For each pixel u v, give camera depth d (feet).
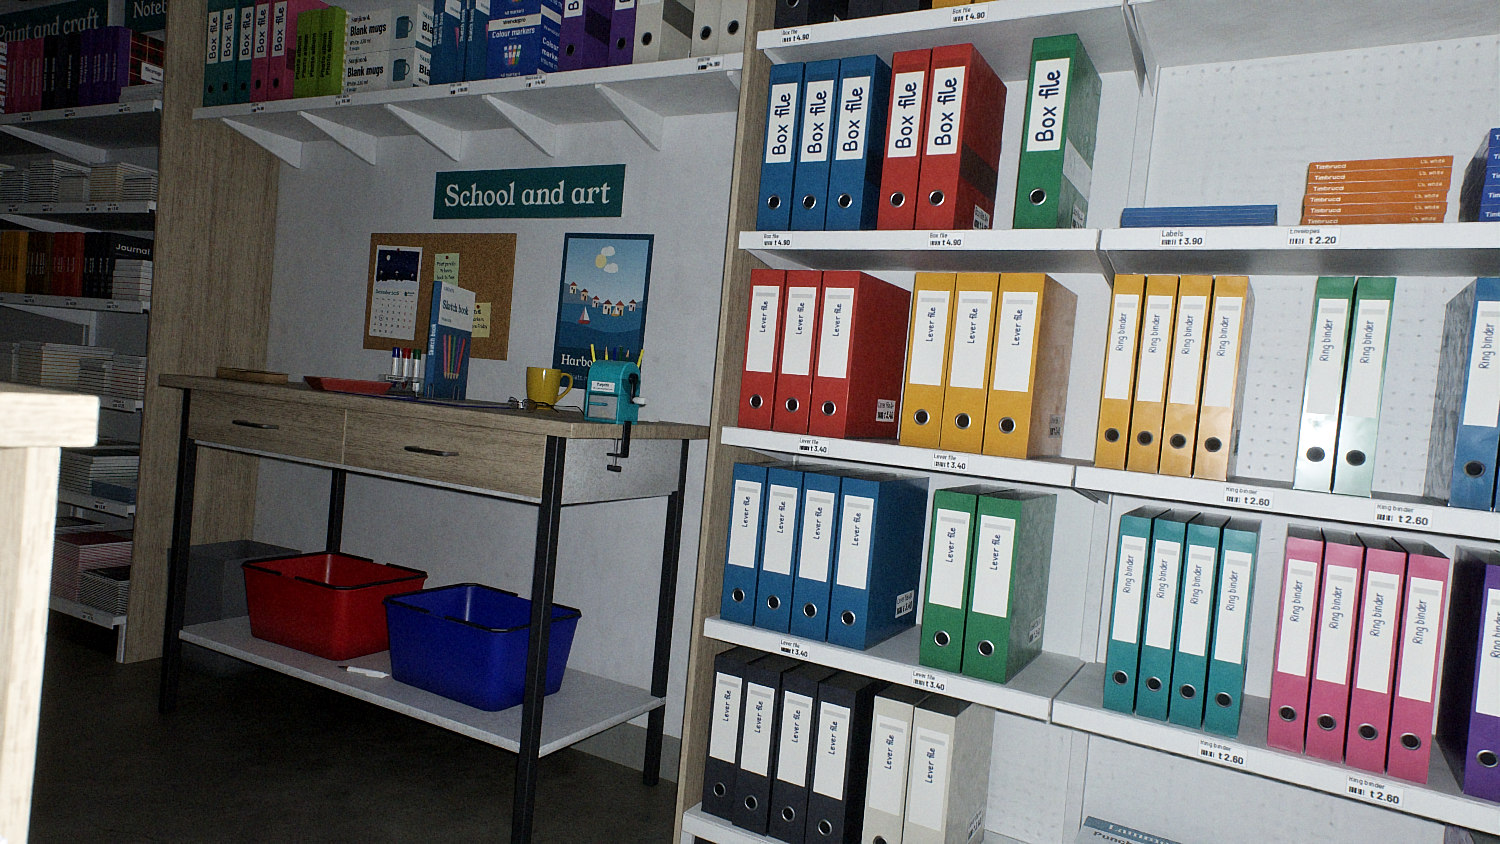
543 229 8.659
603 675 8.245
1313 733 4.678
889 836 5.676
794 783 5.970
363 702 9.071
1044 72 5.352
